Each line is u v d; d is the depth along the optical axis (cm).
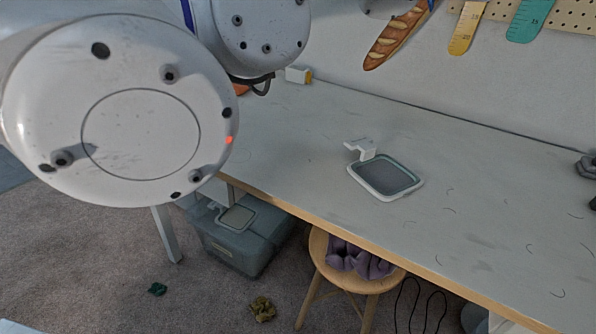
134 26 11.0
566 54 73.8
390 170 68.2
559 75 76.6
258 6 24.3
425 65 91.8
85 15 10.6
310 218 56.4
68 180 12.6
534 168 73.7
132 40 10.9
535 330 43.1
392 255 50.2
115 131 12.4
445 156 75.1
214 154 15.6
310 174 65.2
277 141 75.1
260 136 76.4
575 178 71.4
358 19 94.8
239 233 109.7
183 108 13.3
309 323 111.5
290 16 25.9
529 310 43.3
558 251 52.7
